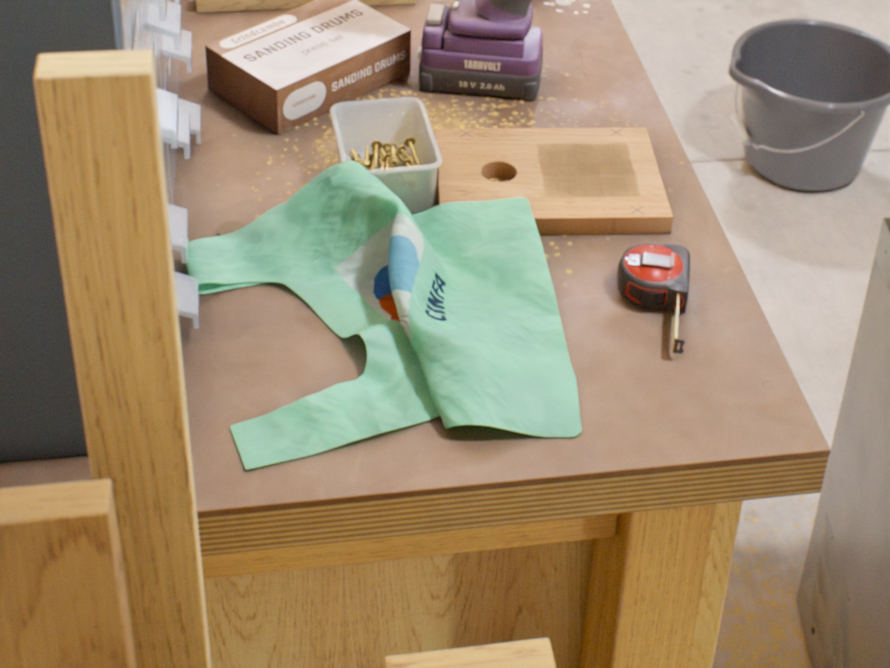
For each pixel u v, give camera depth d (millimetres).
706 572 1137
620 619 1150
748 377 1102
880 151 3039
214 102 1393
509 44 1396
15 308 925
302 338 1114
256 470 998
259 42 1394
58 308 931
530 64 1403
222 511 969
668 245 1191
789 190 2901
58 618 601
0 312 925
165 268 621
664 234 1250
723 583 1148
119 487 683
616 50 1517
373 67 1411
